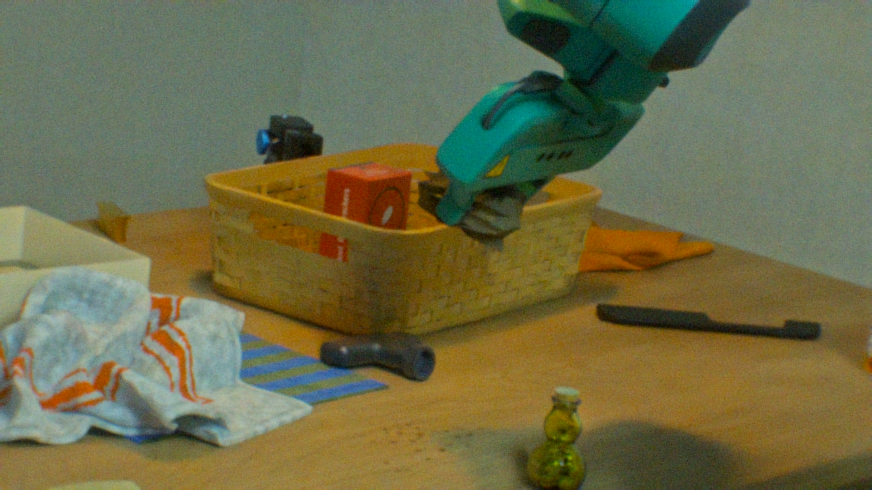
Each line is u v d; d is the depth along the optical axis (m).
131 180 3.102
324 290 2.144
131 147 3.089
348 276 2.049
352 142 3.219
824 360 2.153
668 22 1.601
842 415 1.999
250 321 2.079
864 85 2.675
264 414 1.823
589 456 1.828
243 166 3.234
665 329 2.196
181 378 1.826
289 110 3.269
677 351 2.131
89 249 2.095
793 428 1.950
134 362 1.851
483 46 3.047
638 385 2.019
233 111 3.198
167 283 2.166
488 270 2.137
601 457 1.829
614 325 2.191
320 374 1.946
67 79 2.991
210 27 3.135
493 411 1.909
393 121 3.164
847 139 2.697
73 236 2.110
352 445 1.794
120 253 2.062
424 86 3.121
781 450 1.892
